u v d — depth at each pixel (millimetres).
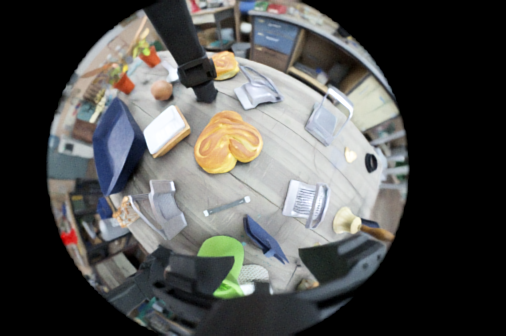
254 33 595
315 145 218
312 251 60
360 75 315
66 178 924
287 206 205
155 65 353
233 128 201
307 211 188
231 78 271
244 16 600
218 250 161
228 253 157
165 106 291
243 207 226
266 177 227
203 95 235
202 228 231
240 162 238
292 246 197
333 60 584
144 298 77
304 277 172
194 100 276
